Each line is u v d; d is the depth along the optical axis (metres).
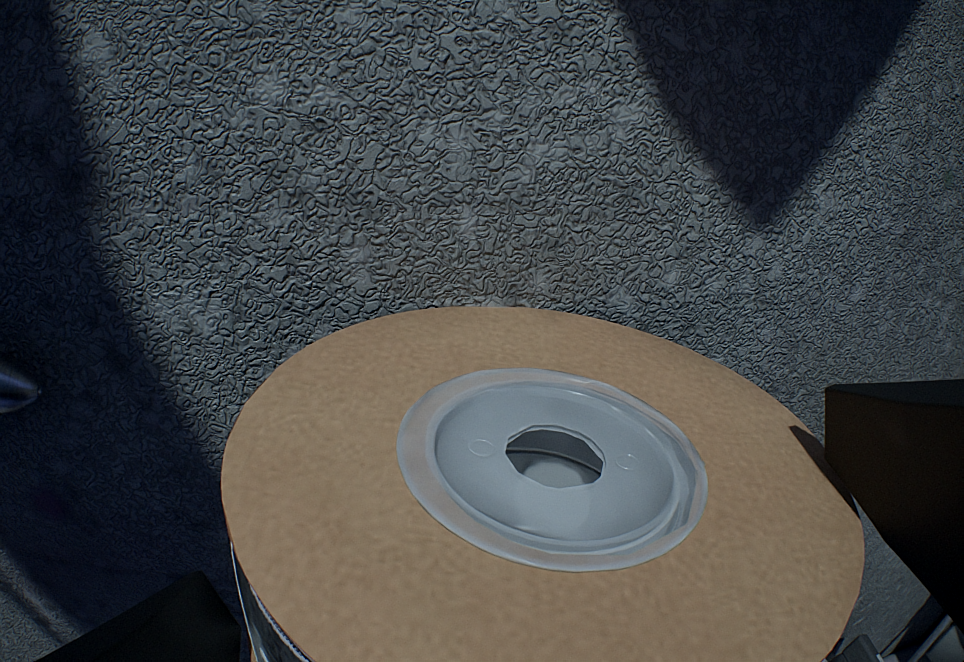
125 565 0.108
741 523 0.060
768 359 0.116
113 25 0.064
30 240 0.075
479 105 0.082
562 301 0.099
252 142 0.077
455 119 0.082
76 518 0.100
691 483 0.071
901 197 0.105
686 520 0.065
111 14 0.063
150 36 0.067
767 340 0.113
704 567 0.055
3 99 0.063
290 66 0.074
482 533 0.056
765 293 0.108
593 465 0.083
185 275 0.084
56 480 0.095
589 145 0.088
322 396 0.071
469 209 0.089
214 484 0.102
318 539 0.053
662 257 0.099
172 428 0.095
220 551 0.110
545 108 0.084
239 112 0.075
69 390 0.088
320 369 0.076
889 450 0.053
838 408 0.063
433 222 0.088
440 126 0.082
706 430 0.075
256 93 0.074
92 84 0.067
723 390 0.084
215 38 0.069
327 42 0.073
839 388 0.063
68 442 0.092
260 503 0.055
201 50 0.070
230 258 0.084
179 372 0.091
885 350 0.125
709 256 0.101
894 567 0.193
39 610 0.111
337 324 0.093
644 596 0.051
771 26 0.083
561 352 0.087
